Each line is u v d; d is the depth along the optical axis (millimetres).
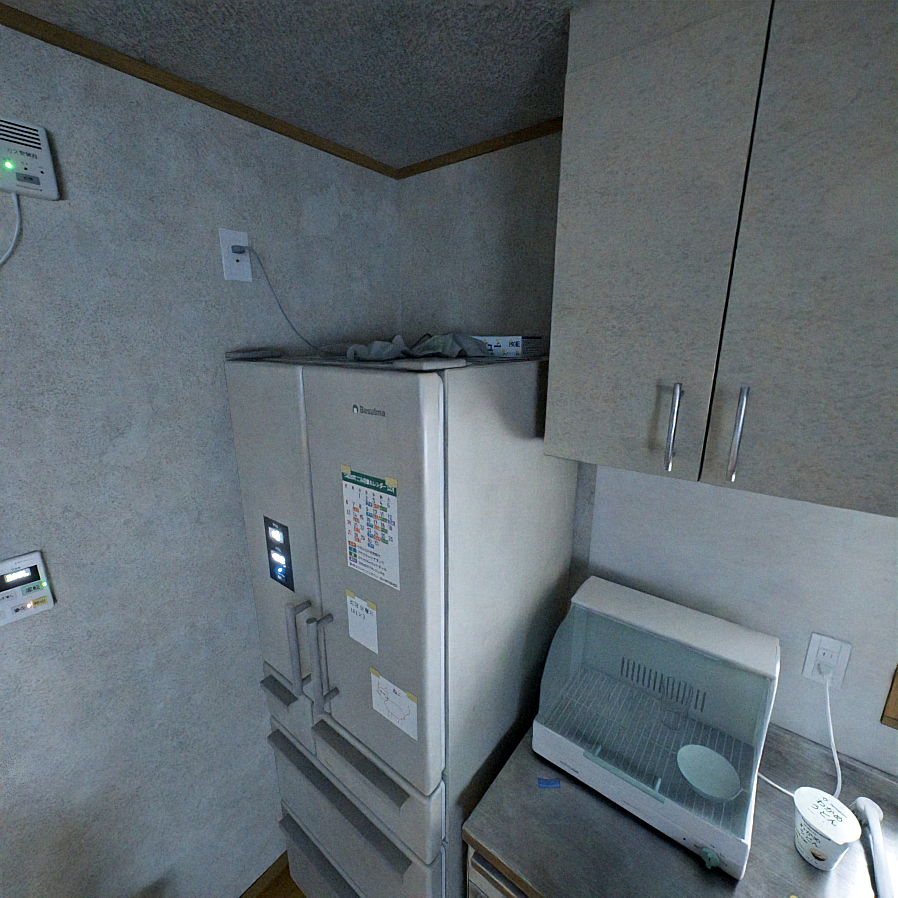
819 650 991
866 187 564
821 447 644
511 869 837
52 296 845
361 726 982
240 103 1045
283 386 902
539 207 1197
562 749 1000
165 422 1035
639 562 1219
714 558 1097
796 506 972
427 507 725
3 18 735
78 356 890
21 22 752
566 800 960
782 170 611
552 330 866
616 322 788
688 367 731
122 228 914
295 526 986
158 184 951
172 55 869
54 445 882
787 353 647
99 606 987
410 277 1528
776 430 674
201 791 1257
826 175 585
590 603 1092
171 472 1062
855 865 842
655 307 744
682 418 752
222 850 1344
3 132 741
